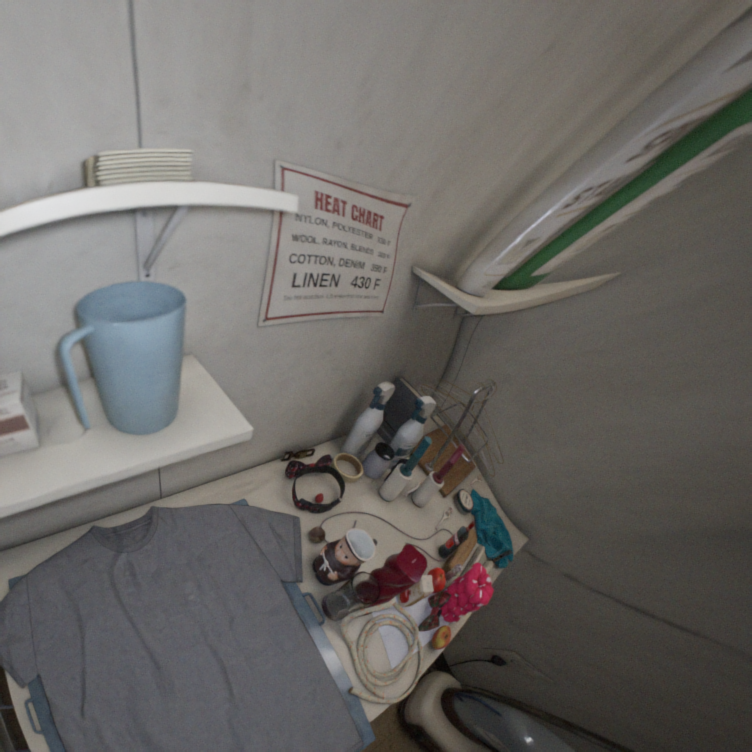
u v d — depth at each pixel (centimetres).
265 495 78.9
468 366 75.9
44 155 19.6
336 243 40.3
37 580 63.8
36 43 16.2
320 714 46.1
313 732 43.8
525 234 36.0
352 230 38.2
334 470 78.7
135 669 53.5
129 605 61.2
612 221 42.5
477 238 45.1
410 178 31.5
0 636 56.5
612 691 64.7
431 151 30.3
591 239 43.8
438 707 83.2
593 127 39.2
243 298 44.8
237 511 74.5
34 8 15.8
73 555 67.8
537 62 29.9
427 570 63.5
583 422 52.8
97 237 31.2
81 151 20.6
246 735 45.2
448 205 37.0
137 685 51.7
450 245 43.9
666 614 55.7
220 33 18.4
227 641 56.5
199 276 39.7
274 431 75.9
